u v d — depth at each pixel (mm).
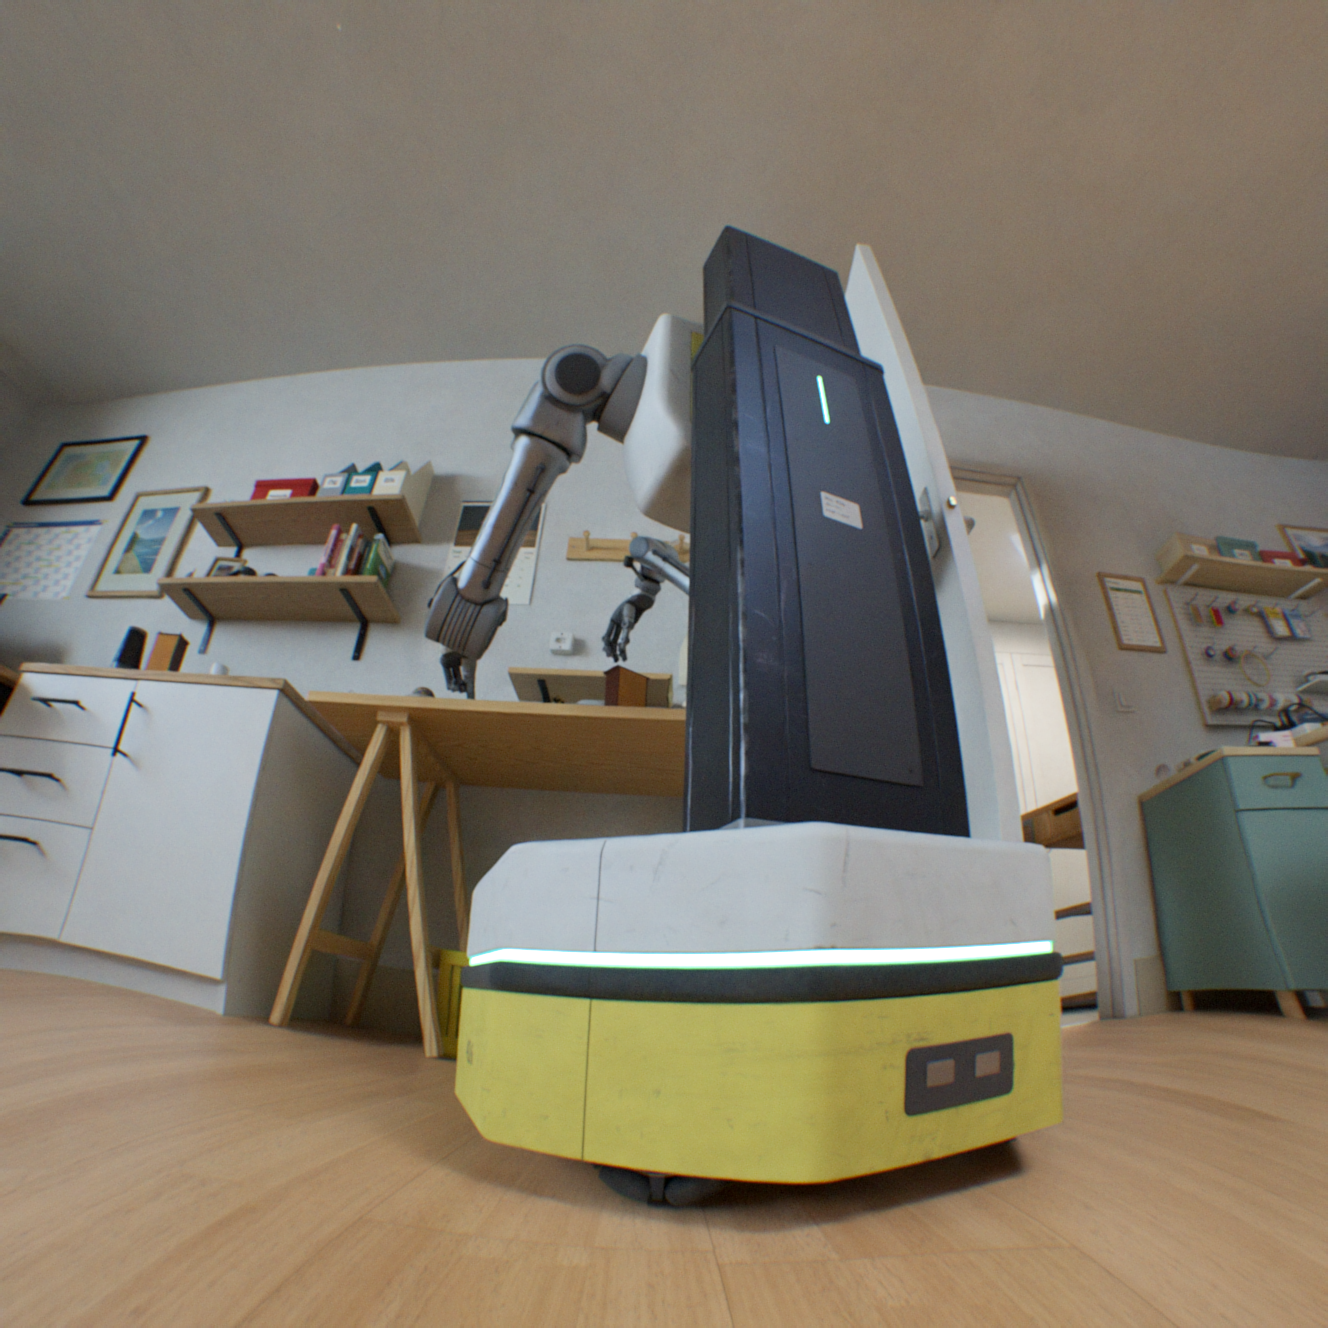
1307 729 1505
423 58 1580
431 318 2499
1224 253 1904
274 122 1716
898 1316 209
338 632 2089
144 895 1151
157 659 1480
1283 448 2636
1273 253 1895
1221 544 2127
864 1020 351
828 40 1511
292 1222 262
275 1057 747
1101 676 2054
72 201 1917
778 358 742
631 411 932
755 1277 245
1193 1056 764
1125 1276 238
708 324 879
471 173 1926
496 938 461
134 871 1172
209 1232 244
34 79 1655
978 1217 300
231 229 2026
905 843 414
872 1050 344
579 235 2174
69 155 1802
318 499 2045
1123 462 2559
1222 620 2086
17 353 2462
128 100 1672
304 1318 194
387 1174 362
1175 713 1991
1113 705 2004
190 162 1810
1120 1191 323
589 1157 352
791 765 514
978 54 1507
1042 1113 362
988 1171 382
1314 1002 1458
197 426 2583
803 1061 336
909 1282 234
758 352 739
